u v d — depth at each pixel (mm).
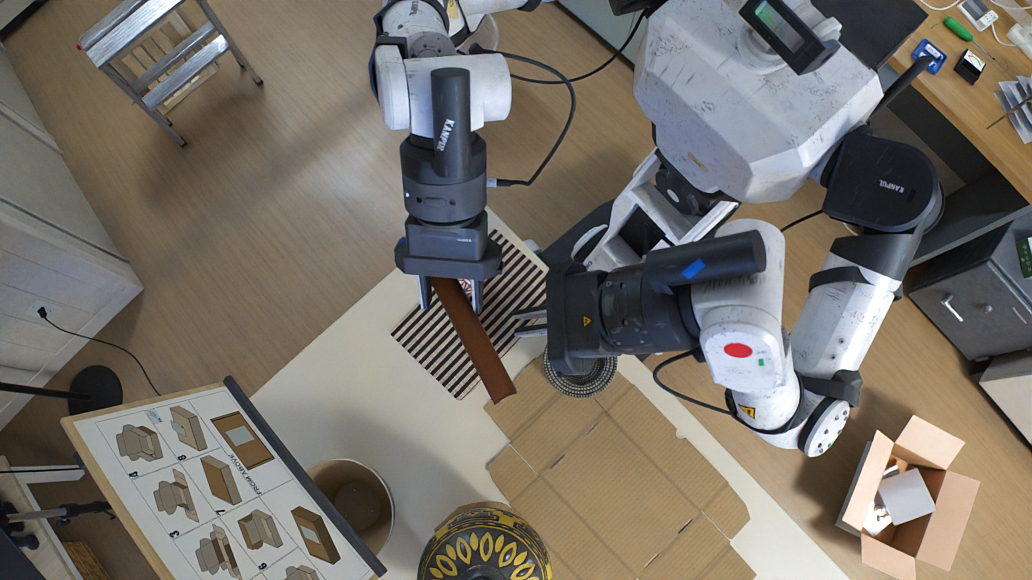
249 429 800
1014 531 1677
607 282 531
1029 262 1431
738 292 449
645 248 561
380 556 963
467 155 512
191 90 2105
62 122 2093
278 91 2104
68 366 1841
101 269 1669
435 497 989
